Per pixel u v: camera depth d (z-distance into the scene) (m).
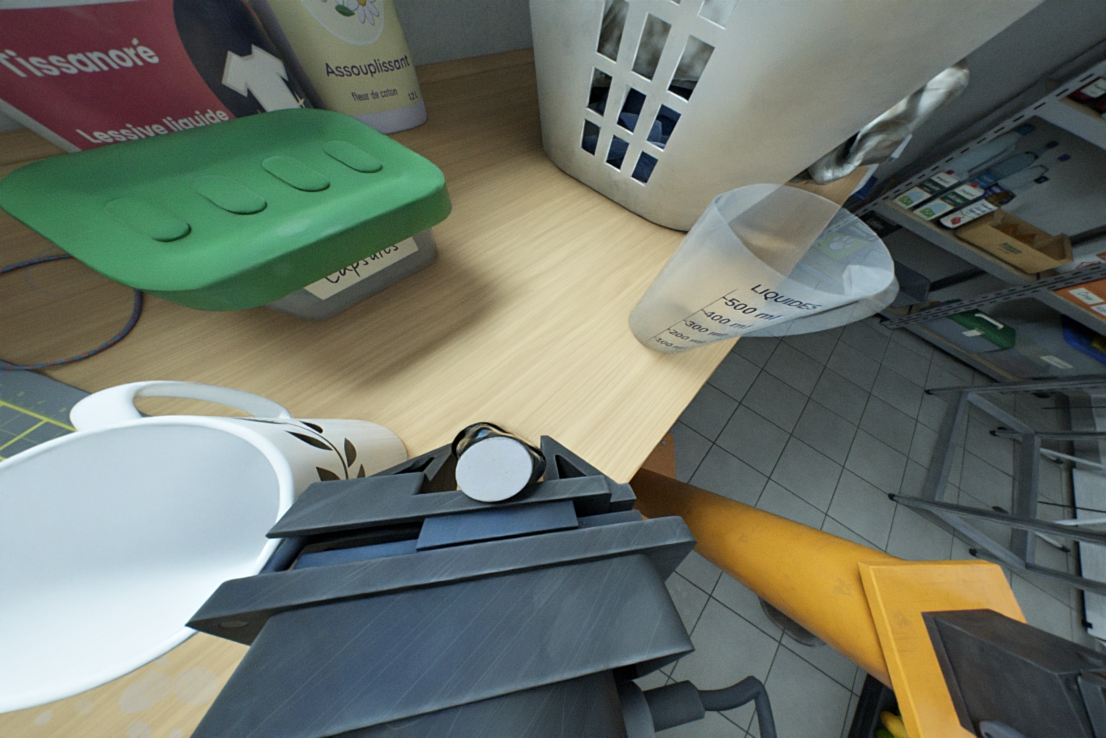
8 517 0.074
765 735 0.063
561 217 0.280
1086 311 1.177
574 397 0.203
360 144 0.156
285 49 0.209
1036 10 0.909
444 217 0.173
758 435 1.203
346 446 0.114
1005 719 0.202
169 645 0.063
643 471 0.830
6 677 0.060
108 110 0.151
